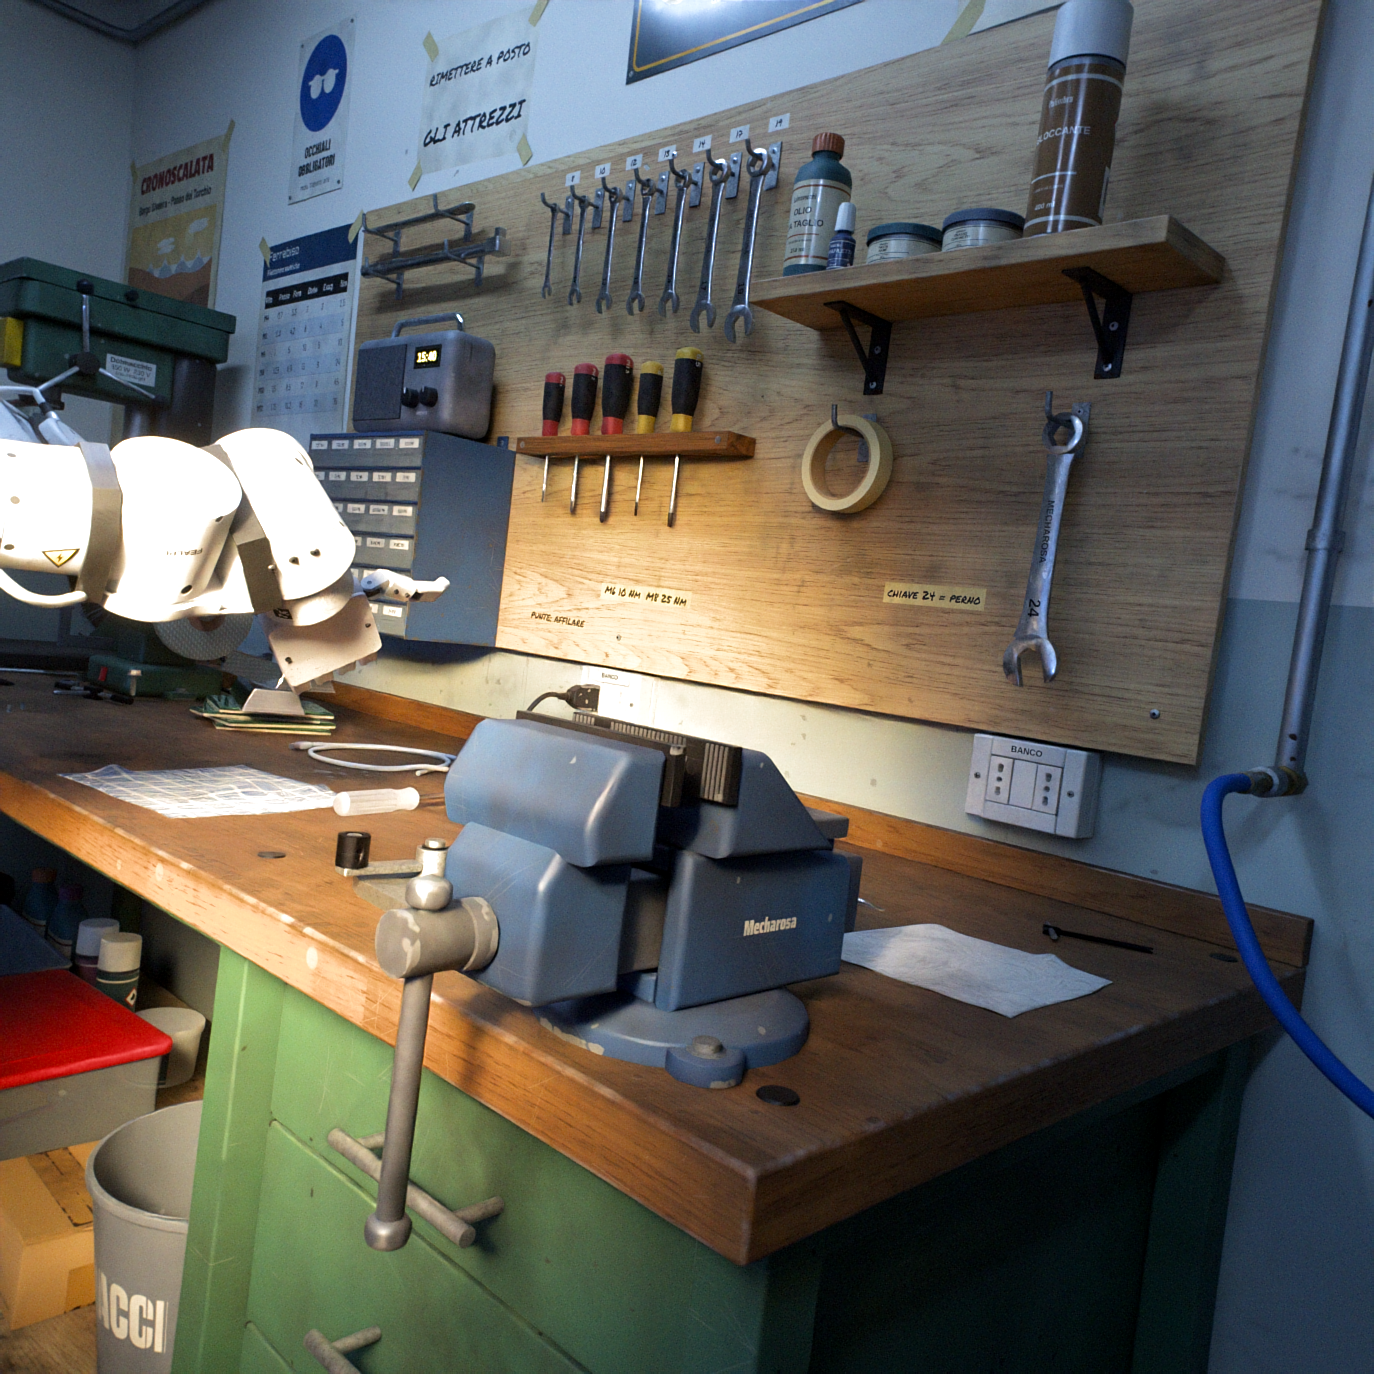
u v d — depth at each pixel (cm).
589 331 162.0
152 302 219.2
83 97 275.9
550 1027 62.5
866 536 128.4
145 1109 189.7
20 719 149.4
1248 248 102.6
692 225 149.1
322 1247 87.1
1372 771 97.0
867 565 128.1
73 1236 138.0
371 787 129.0
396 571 188.2
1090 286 107.4
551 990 55.0
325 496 82.7
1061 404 113.6
